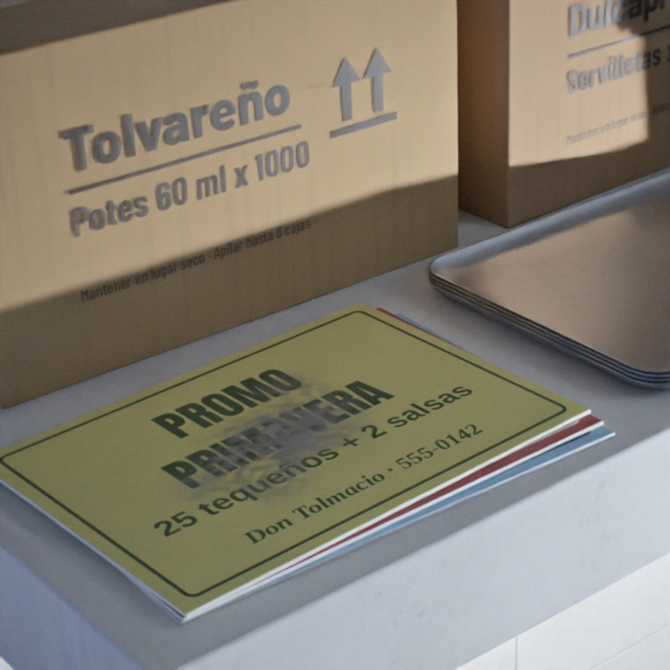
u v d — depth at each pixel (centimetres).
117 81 140.7
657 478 139.1
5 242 139.4
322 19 151.2
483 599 130.2
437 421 138.2
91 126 140.3
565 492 132.2
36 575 123.3
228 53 146.4
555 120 173.8
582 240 168.3
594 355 145.4
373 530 125.5
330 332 153.0
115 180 143.5
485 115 172.3
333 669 122.2
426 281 164.6
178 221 149.0
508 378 144.2
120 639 115.9
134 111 142.6
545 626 254.5
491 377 144.4
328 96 154.4
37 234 141.0
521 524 130.1
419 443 135.2
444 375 145.1
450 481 130.2
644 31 177.9
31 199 139.5
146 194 146.0
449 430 136.8
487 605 130.8
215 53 145.6
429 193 166.2
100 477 132.4
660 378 141.8
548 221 170.1
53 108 137.9
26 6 145.1
